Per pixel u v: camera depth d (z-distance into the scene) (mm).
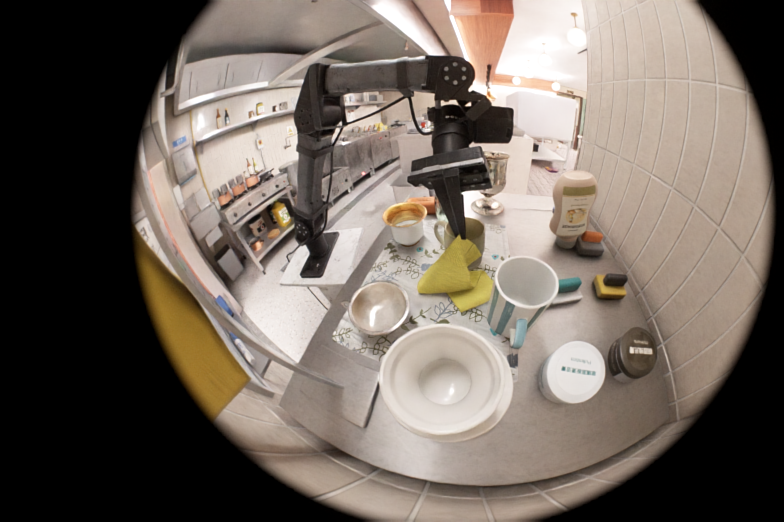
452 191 228
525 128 3360
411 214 420
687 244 124
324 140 267
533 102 3047
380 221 1997
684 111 101
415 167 240
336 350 183
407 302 225
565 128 3185
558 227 342
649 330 149
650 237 226
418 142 1720
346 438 69
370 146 3275
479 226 345
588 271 305
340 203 2411
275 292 1001
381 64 199
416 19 1230
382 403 129
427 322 244
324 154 289
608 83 309
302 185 291
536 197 598
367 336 214
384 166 3914
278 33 659
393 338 217
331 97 266
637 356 105
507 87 5383
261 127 1363
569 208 305
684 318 88
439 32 1918
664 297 152
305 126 220
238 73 605
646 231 239
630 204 298
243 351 117
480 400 88
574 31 967
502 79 5064
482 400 87
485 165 229
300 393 102
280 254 1411
